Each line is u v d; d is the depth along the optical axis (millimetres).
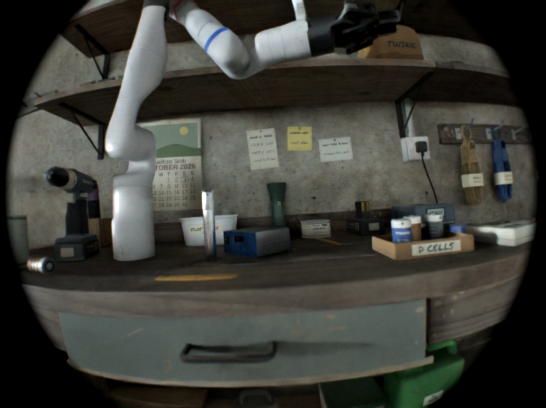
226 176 848
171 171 847
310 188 843
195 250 607
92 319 312
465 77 662
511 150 849
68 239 486
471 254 340
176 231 814
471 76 652
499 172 771
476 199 753
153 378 306
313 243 597
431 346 599
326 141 852
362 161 849
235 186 846
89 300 286
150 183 557
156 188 843
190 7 555
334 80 694
